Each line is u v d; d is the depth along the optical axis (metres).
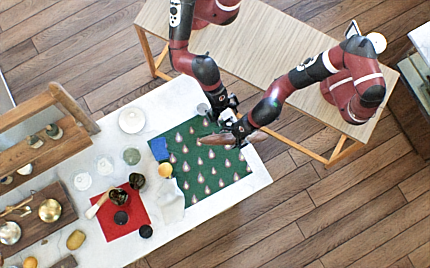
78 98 3.699
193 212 2.645
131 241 2.621
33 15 3.810
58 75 3.729
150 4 2.807
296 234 3.529
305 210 3.556
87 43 3.769
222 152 2.696
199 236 3.530
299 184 3.587
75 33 3.783
